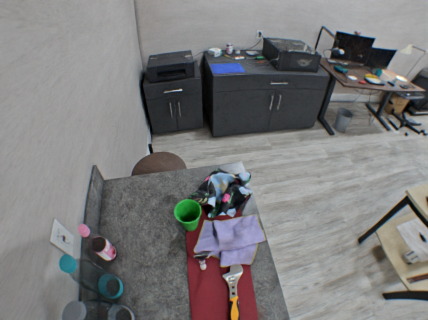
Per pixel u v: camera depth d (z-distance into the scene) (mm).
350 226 1676
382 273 1358
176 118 2246
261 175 2053
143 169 1240
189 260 669
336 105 2911
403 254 1249
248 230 732
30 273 335
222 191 796
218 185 806
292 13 1923
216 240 697
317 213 1780
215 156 2205
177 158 1297
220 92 1910
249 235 720
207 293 598
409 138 2522
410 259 1184
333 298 1282
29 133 390
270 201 1869
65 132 584
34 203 386
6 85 332
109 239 704
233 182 832
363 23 2027
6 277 294
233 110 2088
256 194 1916
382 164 2159
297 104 2152
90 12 714
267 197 1896
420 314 1181
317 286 1363
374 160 2199
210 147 2286
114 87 1162
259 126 2303
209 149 2267
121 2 1183
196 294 595
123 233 724
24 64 376
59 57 514
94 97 850
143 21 1777
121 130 1279
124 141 1328
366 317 1166
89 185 736
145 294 587
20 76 364
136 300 570
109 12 958
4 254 294
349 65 2278
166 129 2327
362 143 2385
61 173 542
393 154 2278
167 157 1302
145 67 2191
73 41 594
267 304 574
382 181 1992
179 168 1248
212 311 559
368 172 2078
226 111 2083
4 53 337
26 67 381
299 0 1798
